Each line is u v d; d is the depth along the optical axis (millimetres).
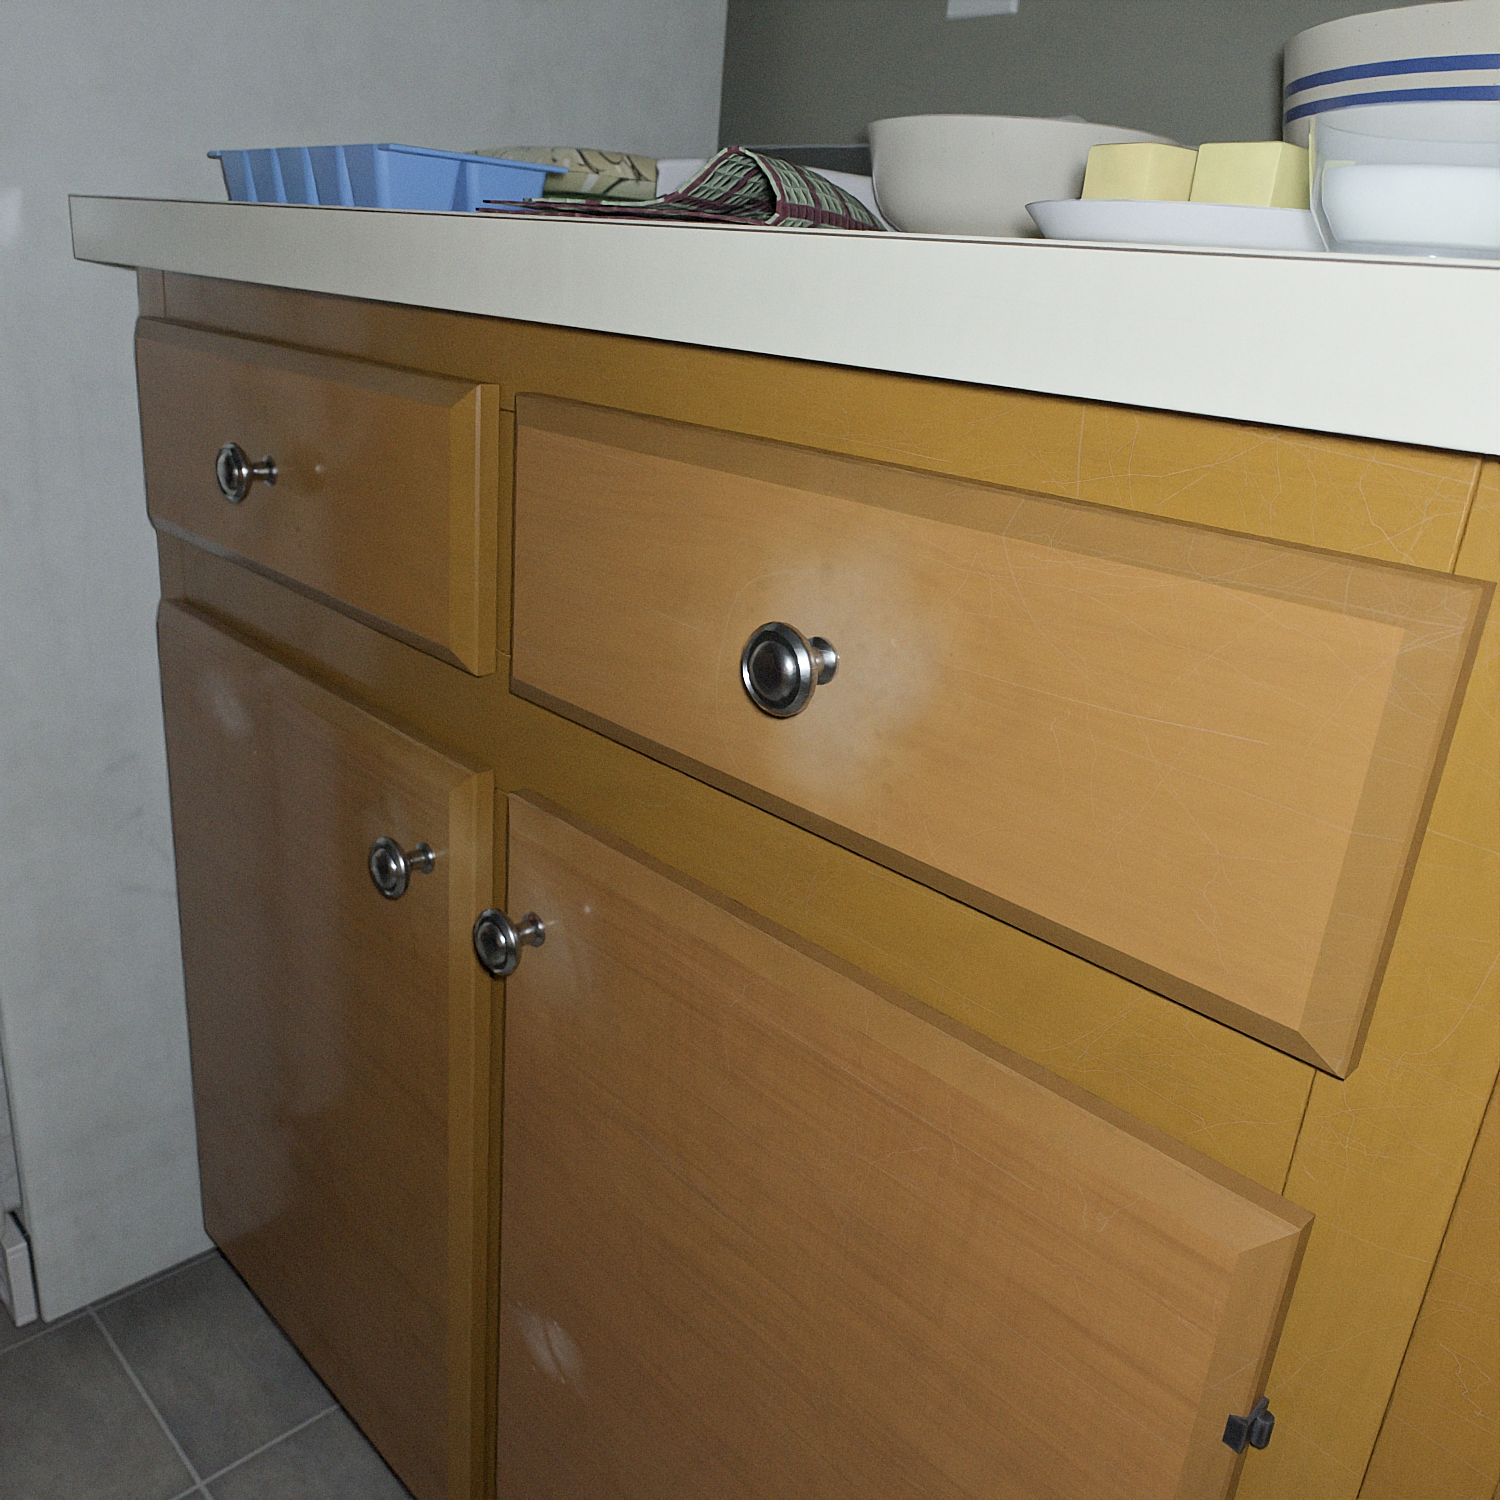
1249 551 334
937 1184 449
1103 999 409
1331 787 324
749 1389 551
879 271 373
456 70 997
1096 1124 403
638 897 543
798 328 399
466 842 644
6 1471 981
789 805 468
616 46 1089
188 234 690
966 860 413
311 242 600
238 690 798
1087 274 327
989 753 398
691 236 424
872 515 414
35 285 842
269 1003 858
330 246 588
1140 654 355
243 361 709
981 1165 432
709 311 425
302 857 777
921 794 421
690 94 1156
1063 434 382
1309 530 336
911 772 422
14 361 846
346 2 925
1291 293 293
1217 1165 386
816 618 439
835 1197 488
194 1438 1021
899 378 420
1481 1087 331
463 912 658
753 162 537
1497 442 269
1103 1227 401
